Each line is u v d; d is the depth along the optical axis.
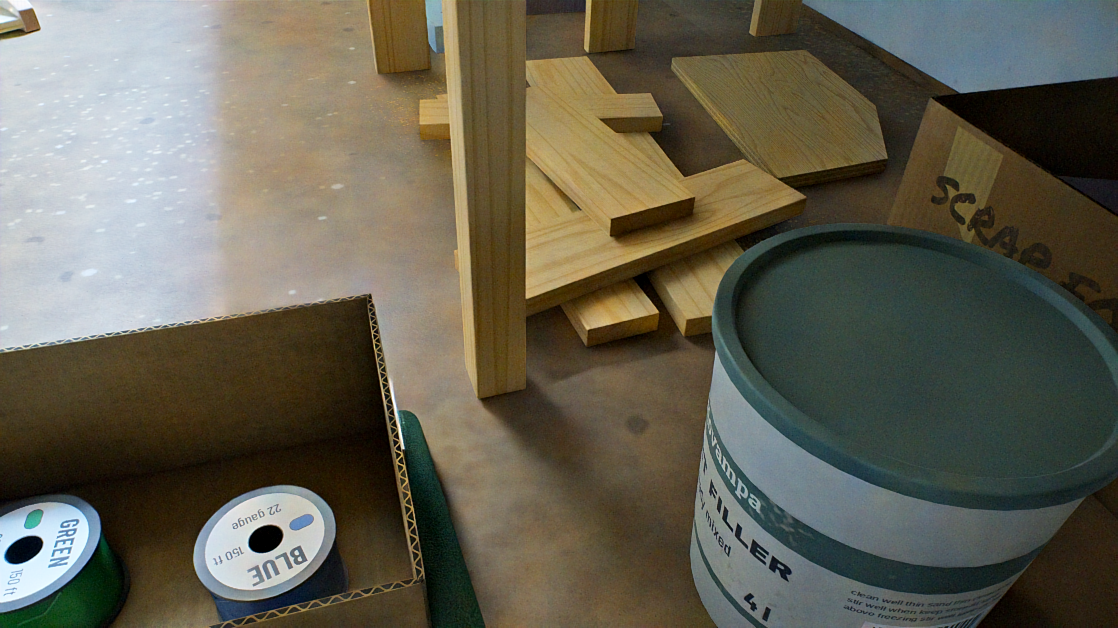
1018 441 0.310
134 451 0.456
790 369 0.339
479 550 0.479
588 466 0.532
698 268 0.683
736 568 0.396
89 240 0.725
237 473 0.471
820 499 0.323
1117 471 0.294
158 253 0.712
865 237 0.419
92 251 0.712
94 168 0.829
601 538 0.488
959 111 0.621
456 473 0.525
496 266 0.509
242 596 0.358
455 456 0.536
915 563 0.323
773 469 0.336
